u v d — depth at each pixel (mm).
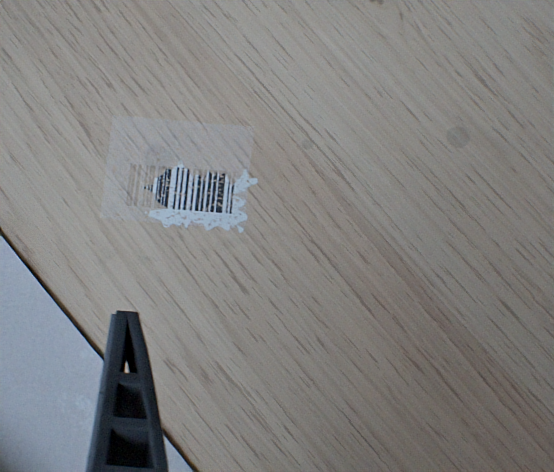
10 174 521
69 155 524
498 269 510
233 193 519
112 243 512
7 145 525
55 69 536
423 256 512
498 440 489
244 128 528
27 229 514
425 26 543
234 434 489
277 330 502
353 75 536
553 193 520
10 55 537
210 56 538
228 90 533
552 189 521
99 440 240
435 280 508
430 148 526
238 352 499
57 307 501
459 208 518
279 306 505
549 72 537
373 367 497
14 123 528
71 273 508
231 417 491
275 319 503
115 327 264
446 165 524
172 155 524
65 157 523
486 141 527
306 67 537
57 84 534
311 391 494
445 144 527
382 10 545
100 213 516
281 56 538
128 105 531
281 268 510
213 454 486
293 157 524
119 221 515
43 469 481
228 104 531
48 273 508
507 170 523
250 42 540
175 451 484
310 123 529
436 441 489
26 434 485
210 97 532
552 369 498
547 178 522
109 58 537
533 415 492
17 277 505
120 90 533
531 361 499
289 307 505
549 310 505
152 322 502
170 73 536
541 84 535
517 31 543
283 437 489
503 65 538
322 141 527
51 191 519
